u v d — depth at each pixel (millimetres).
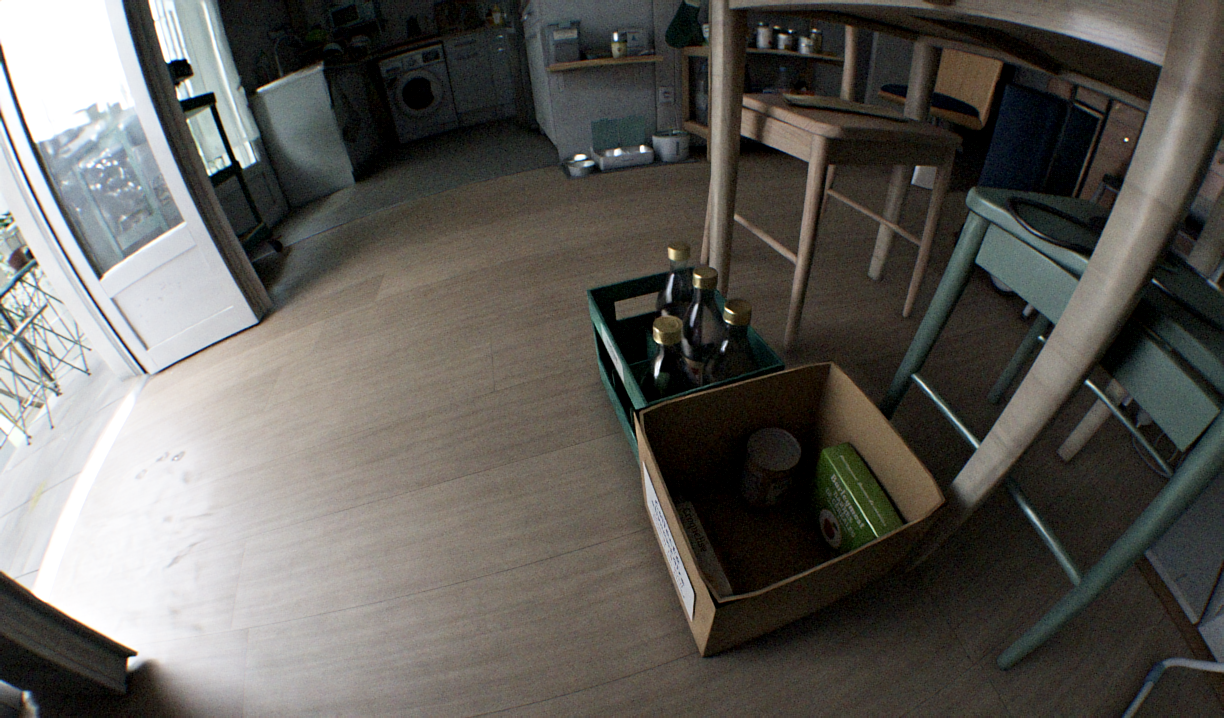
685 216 1383
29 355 829
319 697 419
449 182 1934
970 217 377
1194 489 193
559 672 477
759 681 465
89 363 1172
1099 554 514
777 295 1029
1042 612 472
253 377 907
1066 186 867
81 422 827
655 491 478
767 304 1001
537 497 656
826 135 566
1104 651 406
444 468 695
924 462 676
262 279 1387
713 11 541
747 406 550
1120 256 191
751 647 495
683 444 562
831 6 369
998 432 347
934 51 633
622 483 671
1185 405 200
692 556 368
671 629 516
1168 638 382
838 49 1873
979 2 204
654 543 601
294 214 2082
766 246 1218
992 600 499
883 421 471
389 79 2707
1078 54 266
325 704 414
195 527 582
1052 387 279
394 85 2765
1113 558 276
